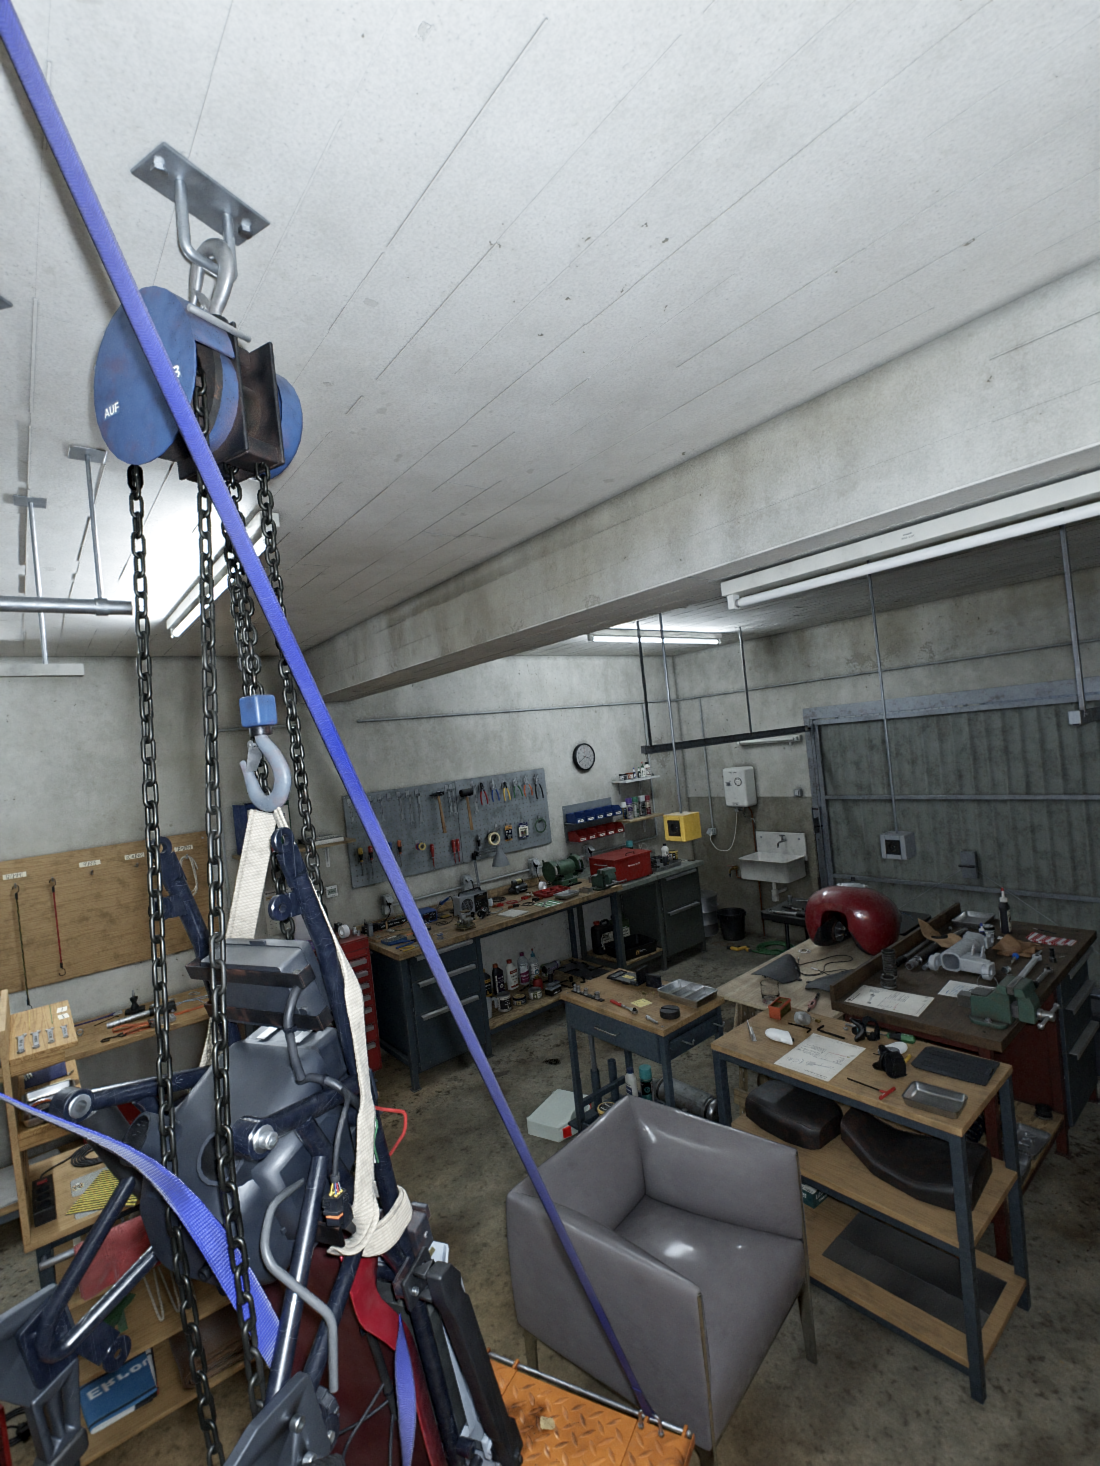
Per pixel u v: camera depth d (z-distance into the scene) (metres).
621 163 0.864
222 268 0.824
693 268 1.083
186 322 0.709
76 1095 0.728
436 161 0.832
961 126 0.852
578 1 0.661
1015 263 1.143
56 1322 0.708
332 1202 0.666
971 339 1.317
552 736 5.922
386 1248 0.782
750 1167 2.153
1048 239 1.088
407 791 4.966
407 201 0.890
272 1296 0.906
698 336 1.278
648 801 6.507
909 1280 2.254
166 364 0.522
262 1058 0.809
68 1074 2.230
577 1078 3.348
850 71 0.765
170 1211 0.698
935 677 5.073
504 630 2.625
